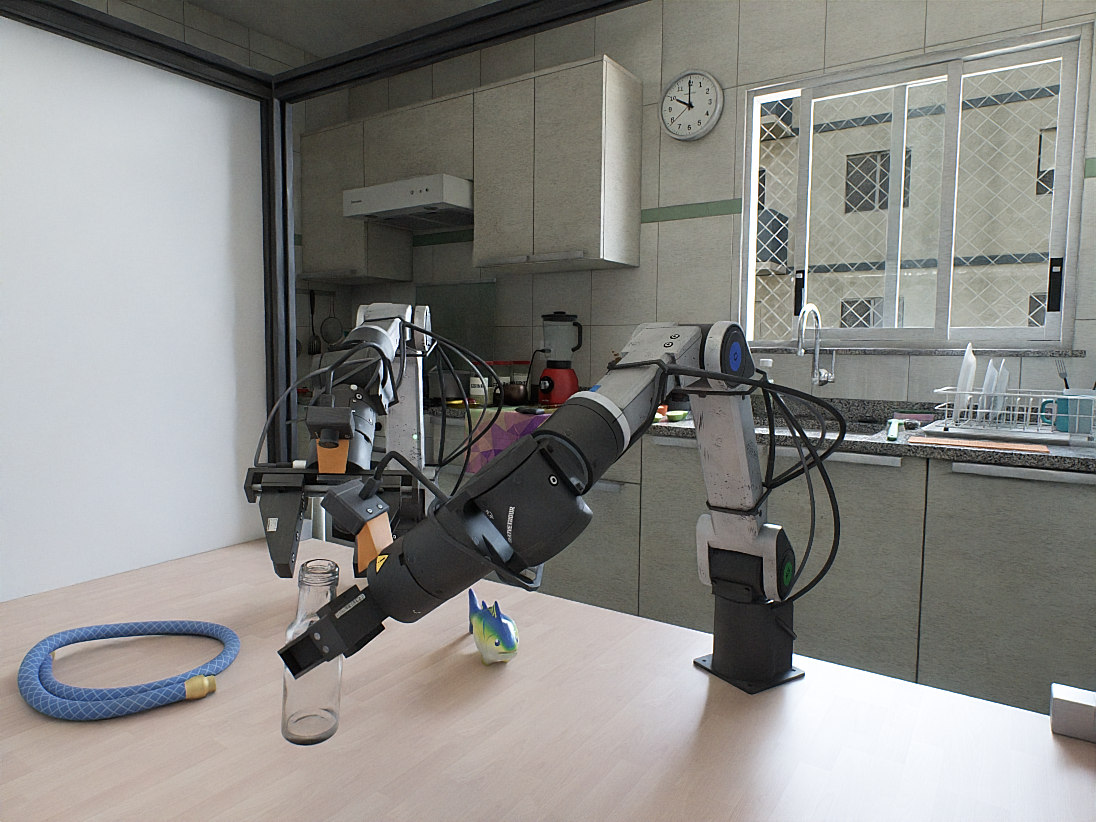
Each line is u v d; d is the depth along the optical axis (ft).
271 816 1.797
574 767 2.019
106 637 2.774
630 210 8.942
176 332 3.876
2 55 3.158
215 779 1.948
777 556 2.432
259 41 10.762
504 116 9.081
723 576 2.568
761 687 2.478
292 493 2.011
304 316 11.679
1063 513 5.298
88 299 3.500
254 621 3.063
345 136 10.809
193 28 9.930
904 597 5.951
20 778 1.944
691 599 7.059
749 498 2.387
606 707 2.358
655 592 7.284
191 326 3.944
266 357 4.334
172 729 2.198
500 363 9.557
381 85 11.739
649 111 9.036
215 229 4.034
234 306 4.155
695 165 8.730
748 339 8.596
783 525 6.495
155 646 2.800
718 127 8.538
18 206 3.237
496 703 2.378
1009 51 6.981
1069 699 2.202
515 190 9.050
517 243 9.080
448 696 2.422
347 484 1.707
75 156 3.421
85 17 3.324
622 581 7.499
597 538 7.646
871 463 5.934
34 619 3.062
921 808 1.852
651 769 2.013
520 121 8.943
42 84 3.291
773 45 8.116
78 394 3.484
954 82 7.197
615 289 9.464
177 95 3.816
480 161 9.346
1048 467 5.266
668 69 8.857
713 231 8.648
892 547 5.982
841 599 6.242
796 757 2.079
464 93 9.433
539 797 1.883
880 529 6.027
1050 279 6.918
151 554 3.822
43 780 1.936
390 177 10.312
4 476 3.244
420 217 10.103
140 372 3.726
